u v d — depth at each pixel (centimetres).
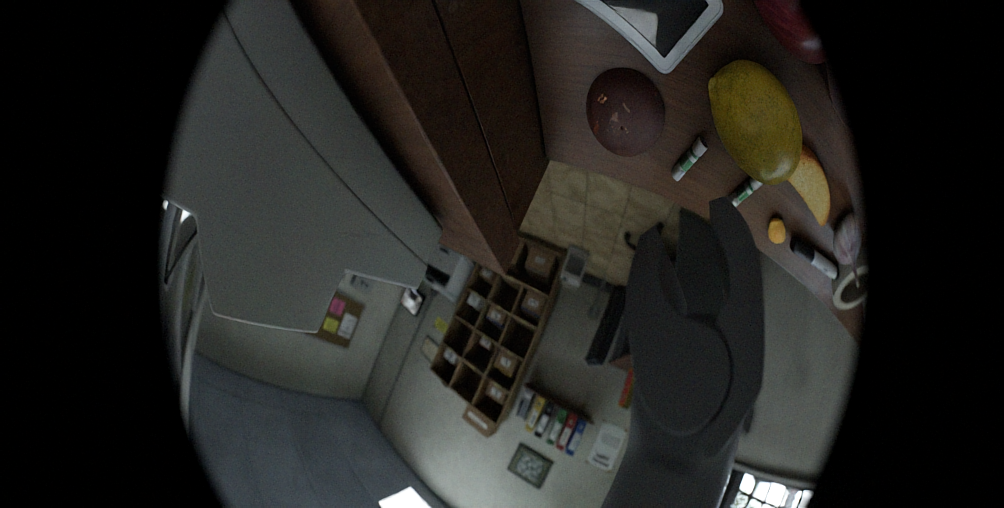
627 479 6.4
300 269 9.5
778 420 22.4
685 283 88.4
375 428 221.6
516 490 169.8
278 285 8.0
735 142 7.9
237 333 74.4
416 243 19.4
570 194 154.9
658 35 8.5
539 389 209.9
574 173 135.9
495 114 17.0
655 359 7.9
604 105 16.0
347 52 7.2
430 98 10.9
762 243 14.4
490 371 204.7
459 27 10.3
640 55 12.3
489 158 18.2
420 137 11.8
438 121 12.1
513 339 237.1
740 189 13.1
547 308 215.3
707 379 5.3
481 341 211.8
